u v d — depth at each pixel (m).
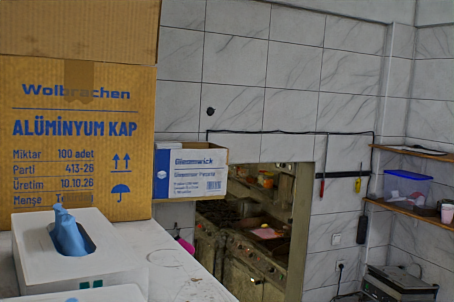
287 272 3.588
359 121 3.131
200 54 2.476
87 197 0.719
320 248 3.164
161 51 2.368
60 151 0.687
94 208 0.622
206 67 2.506
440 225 2.619
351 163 3.163
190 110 2.506
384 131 3.170
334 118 3.016
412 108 3.206
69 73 0.672
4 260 0.559
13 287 0.488
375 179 3.223
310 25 2.792
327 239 3.181
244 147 2.716
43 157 0.676
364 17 2.926
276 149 2.831
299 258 3.182
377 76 3.140
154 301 0.480
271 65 2.706
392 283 2.932
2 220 0.663
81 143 0.700
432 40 3.034
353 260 3.352
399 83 3.160
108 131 0.717
